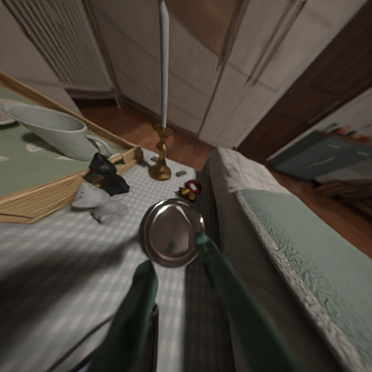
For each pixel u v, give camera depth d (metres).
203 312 0.169
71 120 0.233
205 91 1.309
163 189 0.290
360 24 1.330
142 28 1.146
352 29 1.342
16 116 0.193
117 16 1.153
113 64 1.370
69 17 0.999
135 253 0.182
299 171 2.263
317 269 0.120
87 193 0.127
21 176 0.199
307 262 0.121
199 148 1.751
